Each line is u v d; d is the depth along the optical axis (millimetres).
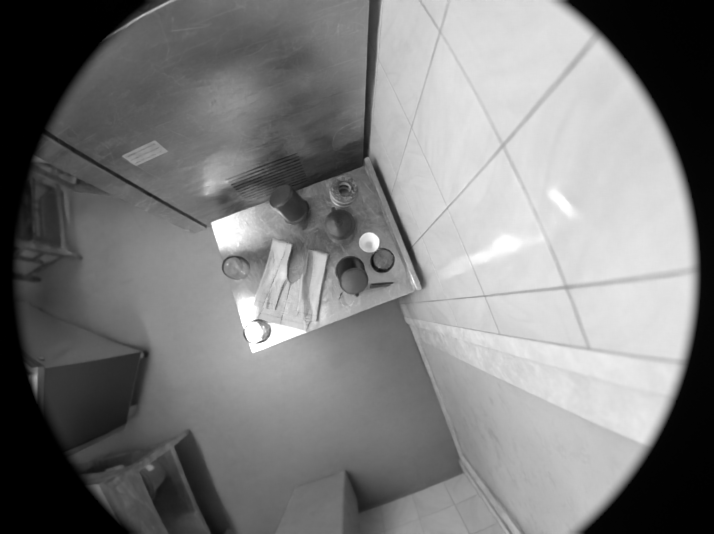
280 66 633
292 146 958
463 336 888
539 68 284
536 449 695
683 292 212
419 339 1811
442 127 549
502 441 942
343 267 1006
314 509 1479
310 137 947
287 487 1826
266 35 543
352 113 903
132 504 1169
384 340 1938
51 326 1626
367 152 1235
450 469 1839
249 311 1097
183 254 2006
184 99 614
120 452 1842
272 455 1852
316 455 1852
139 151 701
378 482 1831
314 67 672
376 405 1890
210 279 1986
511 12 280
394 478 1834
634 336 287
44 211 2053
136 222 2035
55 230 2033
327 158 1115
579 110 261
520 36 287
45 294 1974
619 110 218
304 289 1092
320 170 1186
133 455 1655
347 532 1274
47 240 1799
